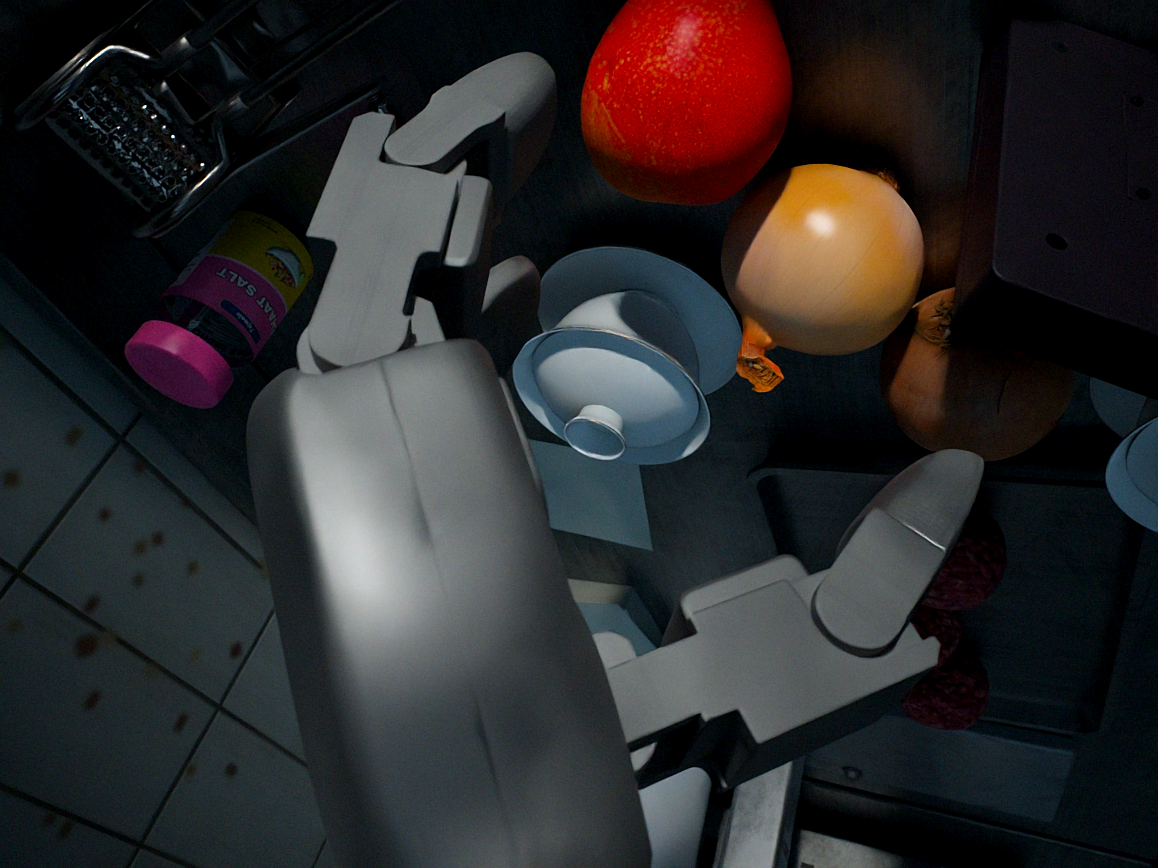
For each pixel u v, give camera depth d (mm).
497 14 346
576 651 109
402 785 98
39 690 524
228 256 458
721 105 276
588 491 623
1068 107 252
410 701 99
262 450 118
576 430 408
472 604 104
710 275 420
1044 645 582
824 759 861
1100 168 239
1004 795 783
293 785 731
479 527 109
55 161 490
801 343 335
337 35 317
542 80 179
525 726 102
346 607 101
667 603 731
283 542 110
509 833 99
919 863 1004
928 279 381
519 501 113
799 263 310
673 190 297
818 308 315
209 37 328
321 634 101
